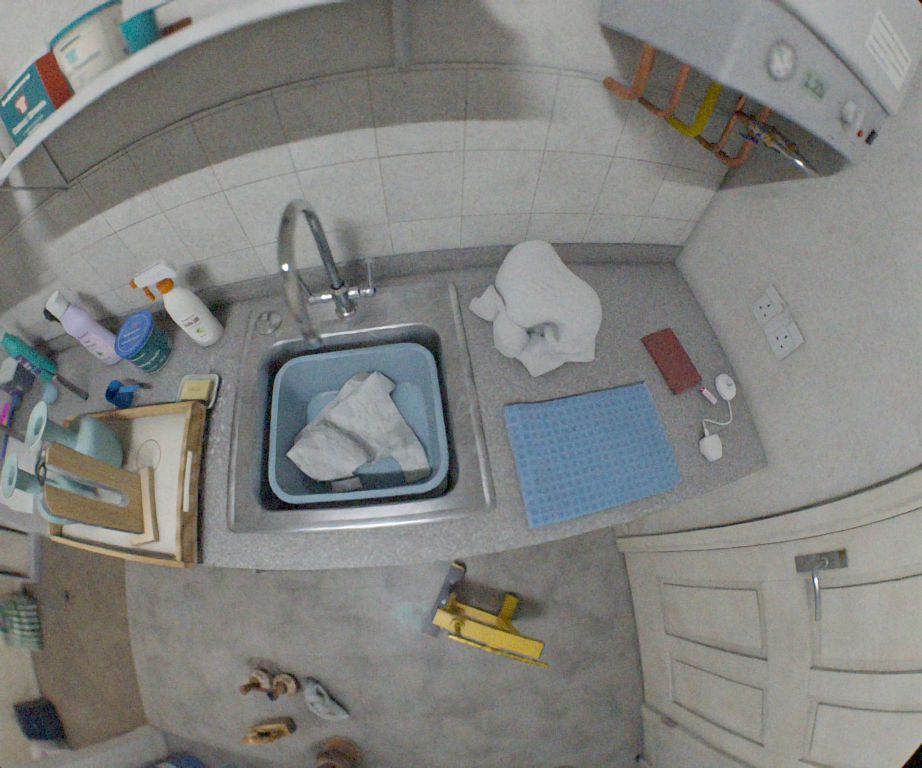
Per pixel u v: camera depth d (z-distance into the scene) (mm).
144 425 564
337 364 751
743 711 432
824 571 359
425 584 1236
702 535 773
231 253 626
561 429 603
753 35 130
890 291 243
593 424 607
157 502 494
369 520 533
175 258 589
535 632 1138
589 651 1084
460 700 1000
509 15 319
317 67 356
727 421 616
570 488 554
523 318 564
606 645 1090
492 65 389
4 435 508
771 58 141
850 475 343
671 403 636
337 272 621
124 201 425
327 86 383
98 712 609
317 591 1201
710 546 733
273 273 707
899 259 210
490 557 1289
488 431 611
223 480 553
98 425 454
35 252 393
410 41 347
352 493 598
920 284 176
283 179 511
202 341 665
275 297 752
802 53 121
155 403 619
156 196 448
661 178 591
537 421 603
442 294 750
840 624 271
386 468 751
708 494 781
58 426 367
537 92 433
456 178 577
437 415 671
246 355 675
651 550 1037
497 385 653
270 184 512
